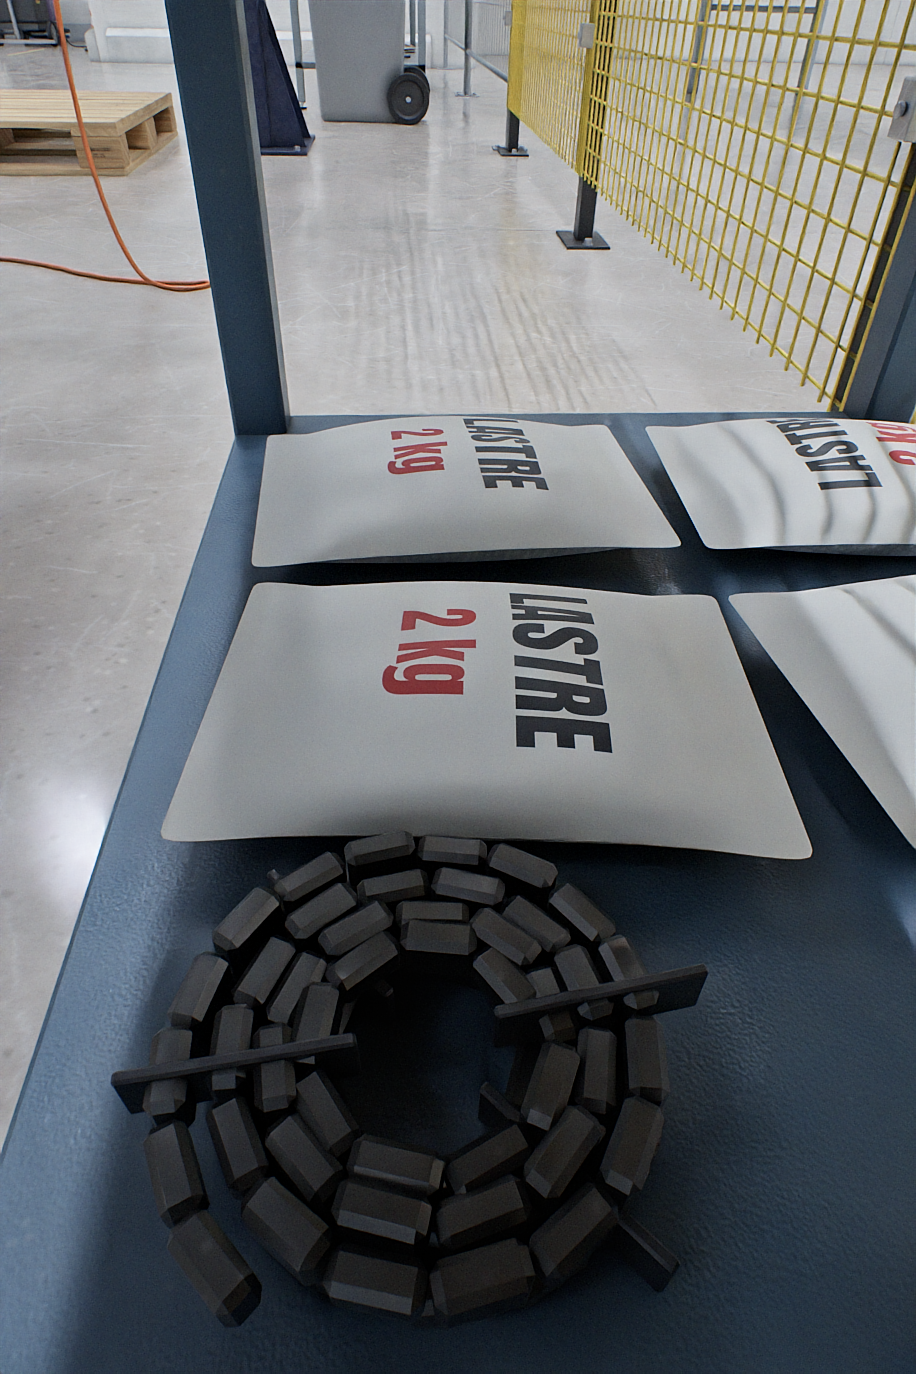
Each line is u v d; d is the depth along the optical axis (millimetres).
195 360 1384
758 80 1031
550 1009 236
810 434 520
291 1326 210
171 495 1018
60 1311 211
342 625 367
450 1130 247
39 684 740
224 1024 232
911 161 741
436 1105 252
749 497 485
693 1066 263
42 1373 202
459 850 282
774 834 304
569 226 2244
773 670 420
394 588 392
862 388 656
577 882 317
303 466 509
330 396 1275
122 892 309
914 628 371
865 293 804
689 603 418
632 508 486
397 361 1401
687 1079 260
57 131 3328
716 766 319
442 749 308
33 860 592
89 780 653
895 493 474
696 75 1223
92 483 1038
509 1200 201
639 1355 207
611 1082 224
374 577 478
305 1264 190
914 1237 228
